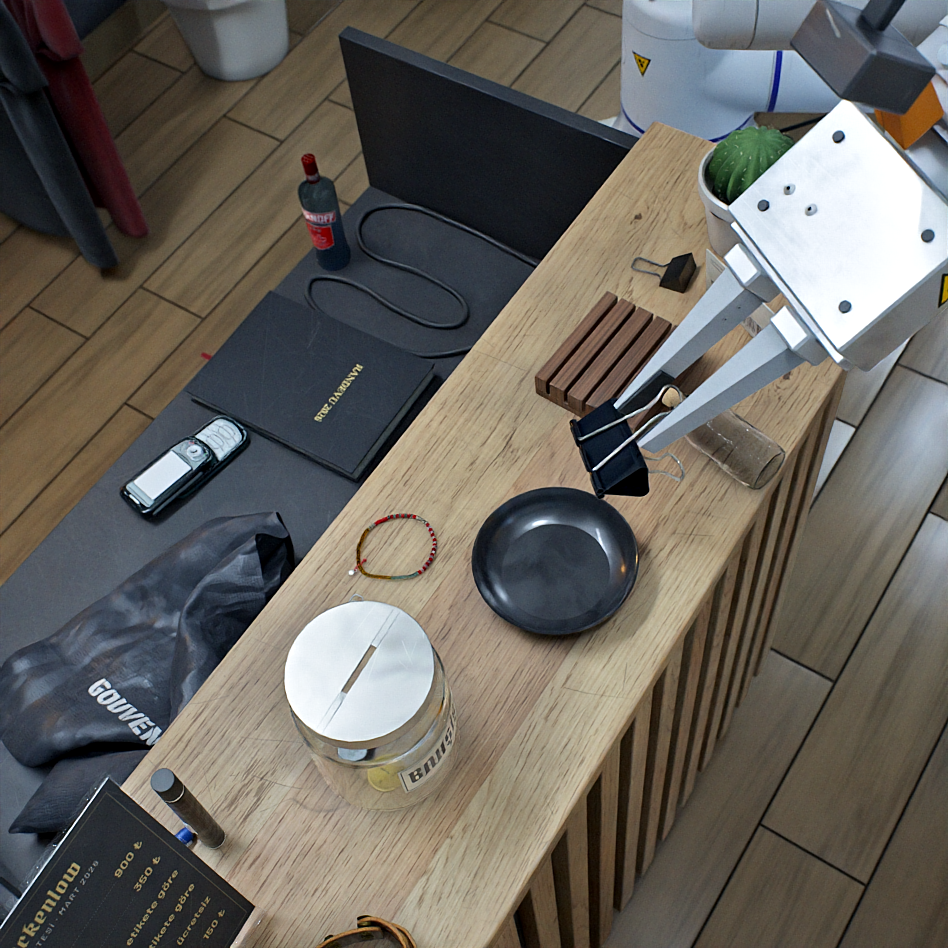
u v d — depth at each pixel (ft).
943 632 6.346
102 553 4.065
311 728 2.410
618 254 3.539
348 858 2.688
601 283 3.487
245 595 3.561
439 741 2.570
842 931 5.623
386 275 4.608
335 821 2.733
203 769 2.820
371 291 4.543
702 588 2.964
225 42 8.645
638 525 3.068
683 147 3.744
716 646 4.319
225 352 4.372
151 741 3.578
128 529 4.106
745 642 5.003
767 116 8.407
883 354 1.980
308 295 4.556
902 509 6.739
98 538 4.097
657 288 3.462
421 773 2.595
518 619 2.917
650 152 3.743
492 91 4.060
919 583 6.501
